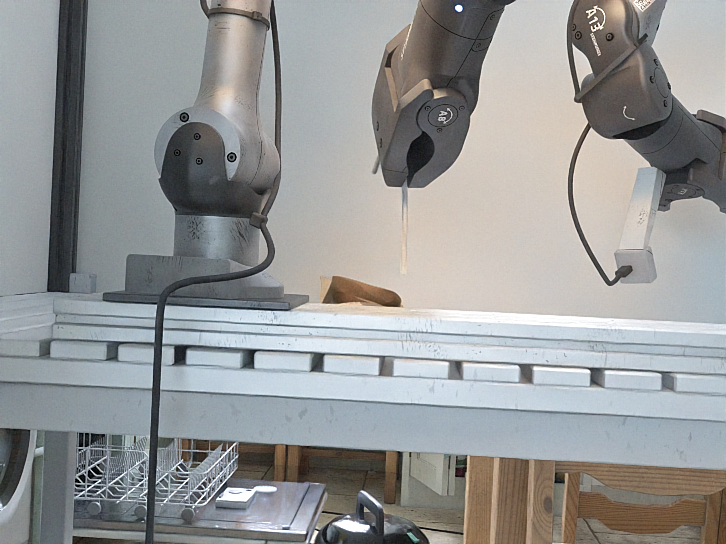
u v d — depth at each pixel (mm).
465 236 1367
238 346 710
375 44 1370
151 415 658
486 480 2488
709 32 1347
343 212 1375
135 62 1387
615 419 695
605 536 3388
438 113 810
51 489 1356
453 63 782
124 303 714
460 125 824
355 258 1375
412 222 1371
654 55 967
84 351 704
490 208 1365
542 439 698
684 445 693
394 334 710
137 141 1388
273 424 708
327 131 1375
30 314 946
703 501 2661
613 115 960
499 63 1362
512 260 1365
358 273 1375
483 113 1364
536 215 1362
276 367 697
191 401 710
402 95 813
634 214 1050
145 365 702
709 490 1551
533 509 1541
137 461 3092
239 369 699
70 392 715
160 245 1389
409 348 704
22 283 1281
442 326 703
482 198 1365
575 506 2678
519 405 689
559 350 699
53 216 1365
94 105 1391
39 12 1293
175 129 717
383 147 850
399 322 704
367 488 3915
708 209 1350
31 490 2613
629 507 2677
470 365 690
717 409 682
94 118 1391
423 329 703
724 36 1346
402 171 865
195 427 710
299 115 1377
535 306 1364
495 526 1683
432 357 703
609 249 1358
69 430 715
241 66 743
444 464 3346
